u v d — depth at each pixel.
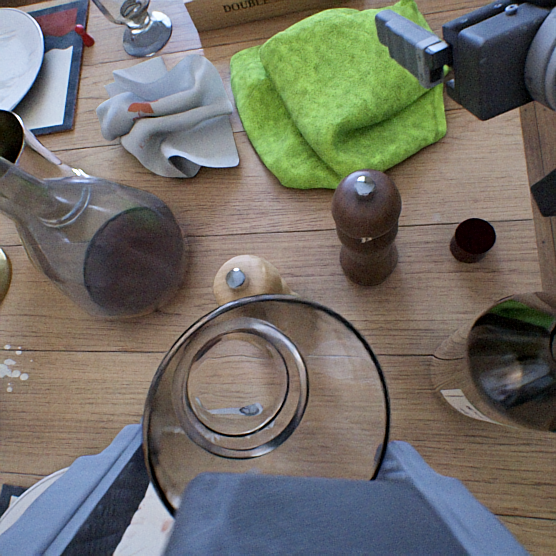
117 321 0.472
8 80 0.593
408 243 0.424
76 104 0.567
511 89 0.246
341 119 0.409
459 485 0.129
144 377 0.448
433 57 0.264
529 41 0.230
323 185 0.444
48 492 0.107
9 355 0.491
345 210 0.288
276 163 0.454
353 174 0.293
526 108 1.221
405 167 0.445
